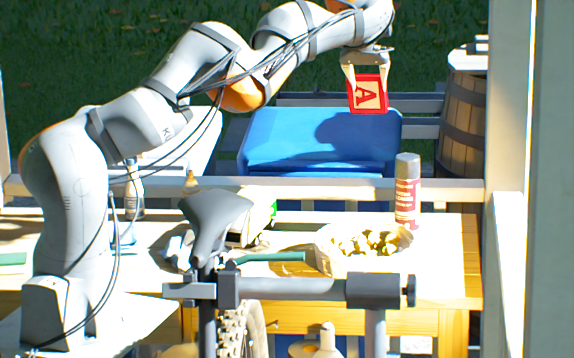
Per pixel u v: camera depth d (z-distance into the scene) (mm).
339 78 7769
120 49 8446
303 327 3350
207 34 3043
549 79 2023
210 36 3040
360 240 3457
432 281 3332
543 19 1993
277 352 4361
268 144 4162
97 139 3010
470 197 3752
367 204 4139
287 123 4329
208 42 3036
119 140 3003
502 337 3575
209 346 2506
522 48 3574
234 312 2810
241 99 3029
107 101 7498
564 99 2031
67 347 2978
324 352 3328
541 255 2124
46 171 2895
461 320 3301
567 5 1981
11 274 3437
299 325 3349
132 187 3700
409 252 3353
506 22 3554
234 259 2488
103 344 3016
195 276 2489
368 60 3427
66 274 2985
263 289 2478
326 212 3748
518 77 3603
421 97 5831
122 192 3851
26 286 2965
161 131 2992
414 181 3553
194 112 4462
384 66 3439
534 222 2107
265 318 3352
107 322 3033
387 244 3443
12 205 3979
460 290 3282
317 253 3383
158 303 3194
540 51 2012
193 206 2567
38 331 2995
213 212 2534
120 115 2979
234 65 3021
